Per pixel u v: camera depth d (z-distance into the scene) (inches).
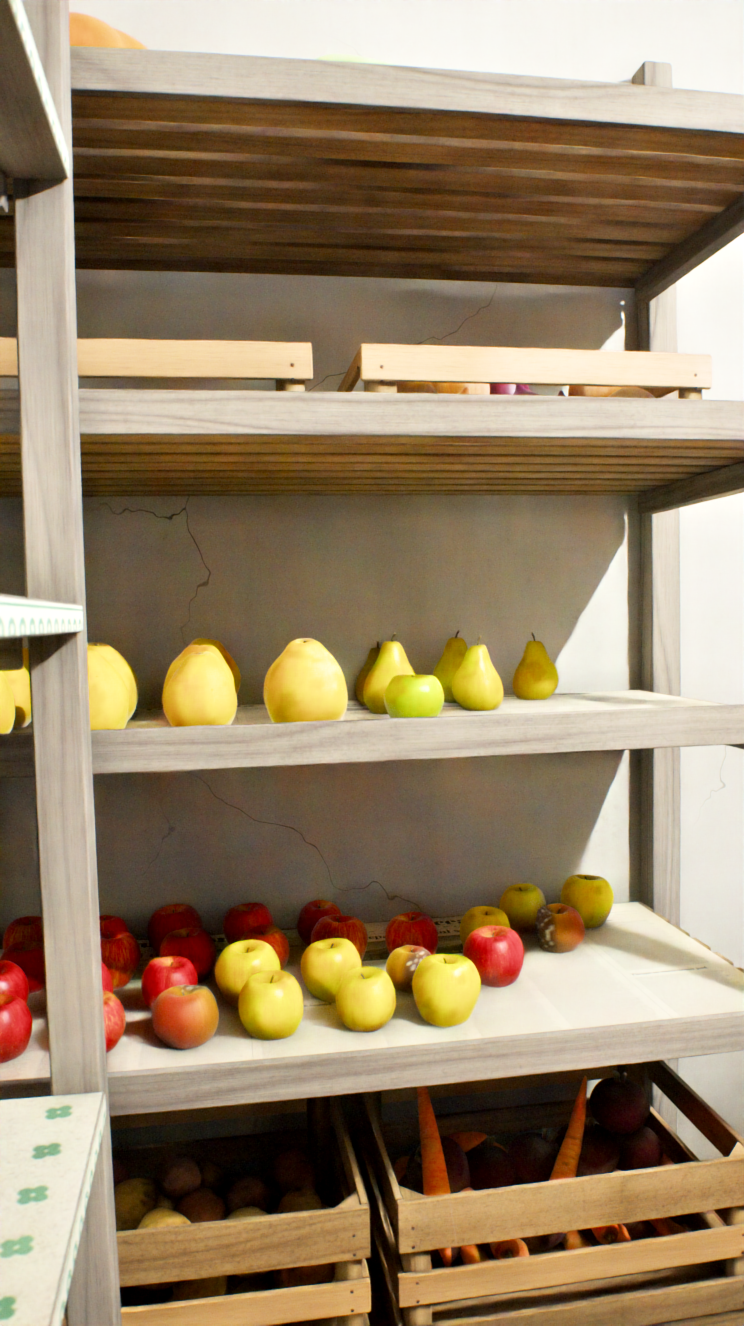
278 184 43.02
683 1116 62.05
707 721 39.43
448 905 58.58
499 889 59.06
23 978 43.55
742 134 38.33
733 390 59.71
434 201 44.86
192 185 42.53
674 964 48.91
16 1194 26.78
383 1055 37.99
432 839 58.18
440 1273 41.23
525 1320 42.02
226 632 55.48
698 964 48.80
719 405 38.72
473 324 56.79
